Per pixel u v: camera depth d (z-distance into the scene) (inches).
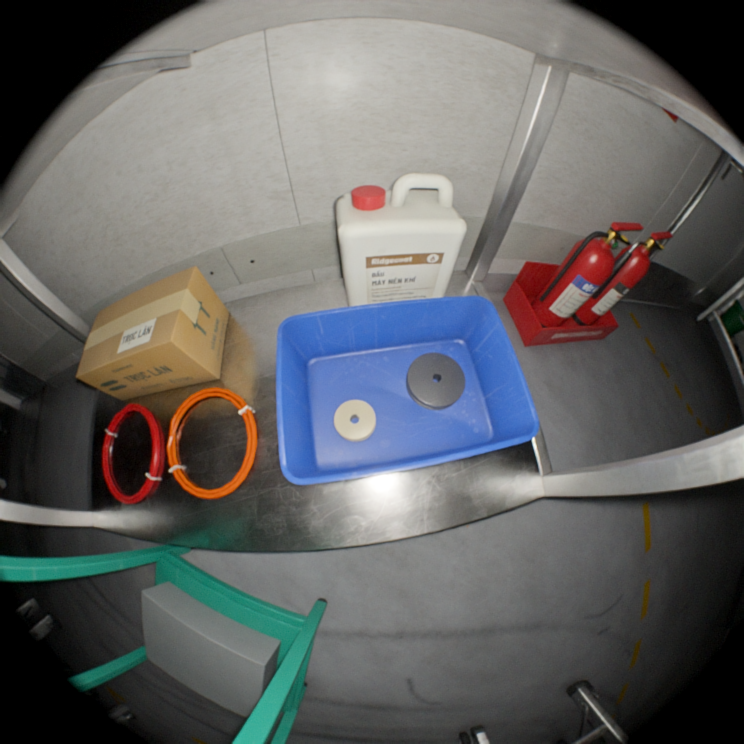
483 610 18.27
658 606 13.68
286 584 18.98
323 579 19.51
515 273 28.52
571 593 18.09
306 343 16.48
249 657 8.88
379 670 15.23
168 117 5.28
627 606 15.54
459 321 17.21
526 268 26.16
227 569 18.87
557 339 28.92
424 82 7.84
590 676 10.80
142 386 15.23
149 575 16.56
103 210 8.28
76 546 14.34
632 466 7.89
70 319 11.68
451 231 11.91
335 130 11.03
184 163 9.35
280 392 12.41
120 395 15.37
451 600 18.90
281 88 6.93
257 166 12.16
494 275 28.54
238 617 12.76
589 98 5.66
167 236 14.35
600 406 27.08
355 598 18.89
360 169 14.52
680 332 35.74
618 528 20.76
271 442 16.01
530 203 18.11
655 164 8.52
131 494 13.34
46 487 16.21
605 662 11.47
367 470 11.20
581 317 29.74
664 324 35.60
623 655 10.99
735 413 27.88
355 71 6.78
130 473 14.00
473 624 17.63
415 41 4.60
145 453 14.83
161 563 13.52
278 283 24.45
